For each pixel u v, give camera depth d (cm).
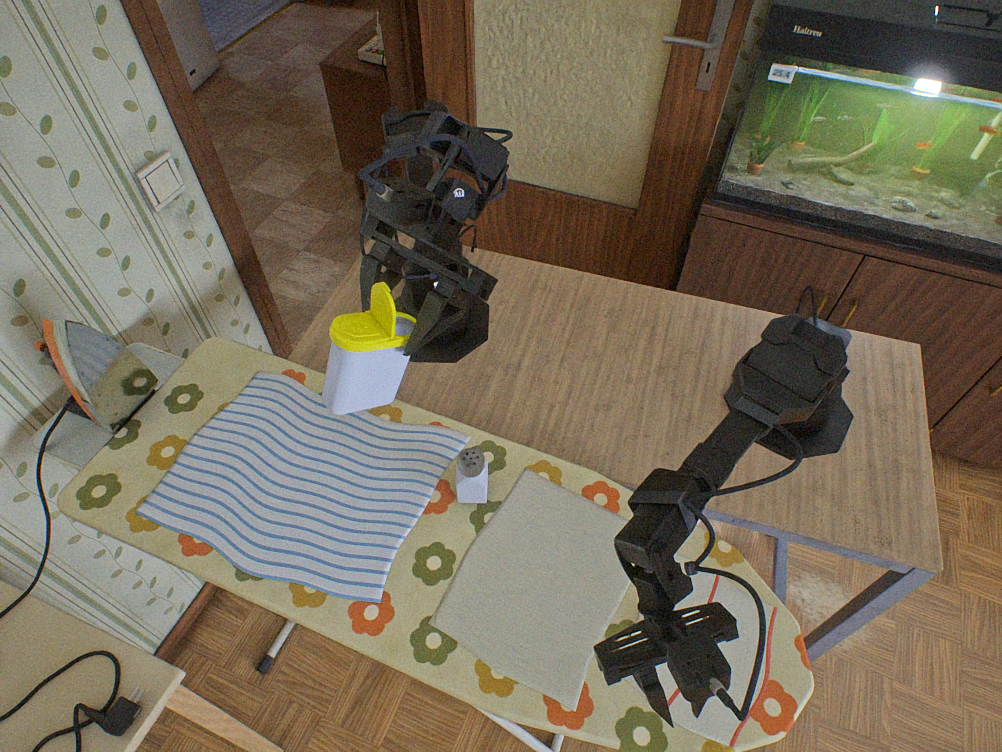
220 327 147.0
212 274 139.3
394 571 91.8
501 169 65.1
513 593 90.0
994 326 162.9
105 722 93.0
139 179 114.1
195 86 338.1
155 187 117.4
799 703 81.9
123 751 93.9
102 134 106.2
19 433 109.3
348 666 166.7
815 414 106.9
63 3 94.6
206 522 96.1
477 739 156.8
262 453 103.5
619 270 220.2
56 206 102.8
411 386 118.5
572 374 120.5
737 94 184.7
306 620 87.7
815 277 172.2
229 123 321.0
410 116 92.3
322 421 107.3
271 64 357.2
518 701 81.7
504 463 102.7
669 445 111.1
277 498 98.6
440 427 106.7
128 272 119.2
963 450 196.2
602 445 111.0
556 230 217.1
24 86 93.1
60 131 99.7
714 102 167.3
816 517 103.1
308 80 347.3
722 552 94.0
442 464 102.4
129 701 94.6
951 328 167.8
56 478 119.0
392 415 108.2
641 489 71.9
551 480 100.9
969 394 180.6
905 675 166.8
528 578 91.3
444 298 62.7
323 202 283.8
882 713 161.4
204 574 91.6
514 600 89.4
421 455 103.4
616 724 80.2
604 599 89.6
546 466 102.5
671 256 208.1
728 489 64.5
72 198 104.8
